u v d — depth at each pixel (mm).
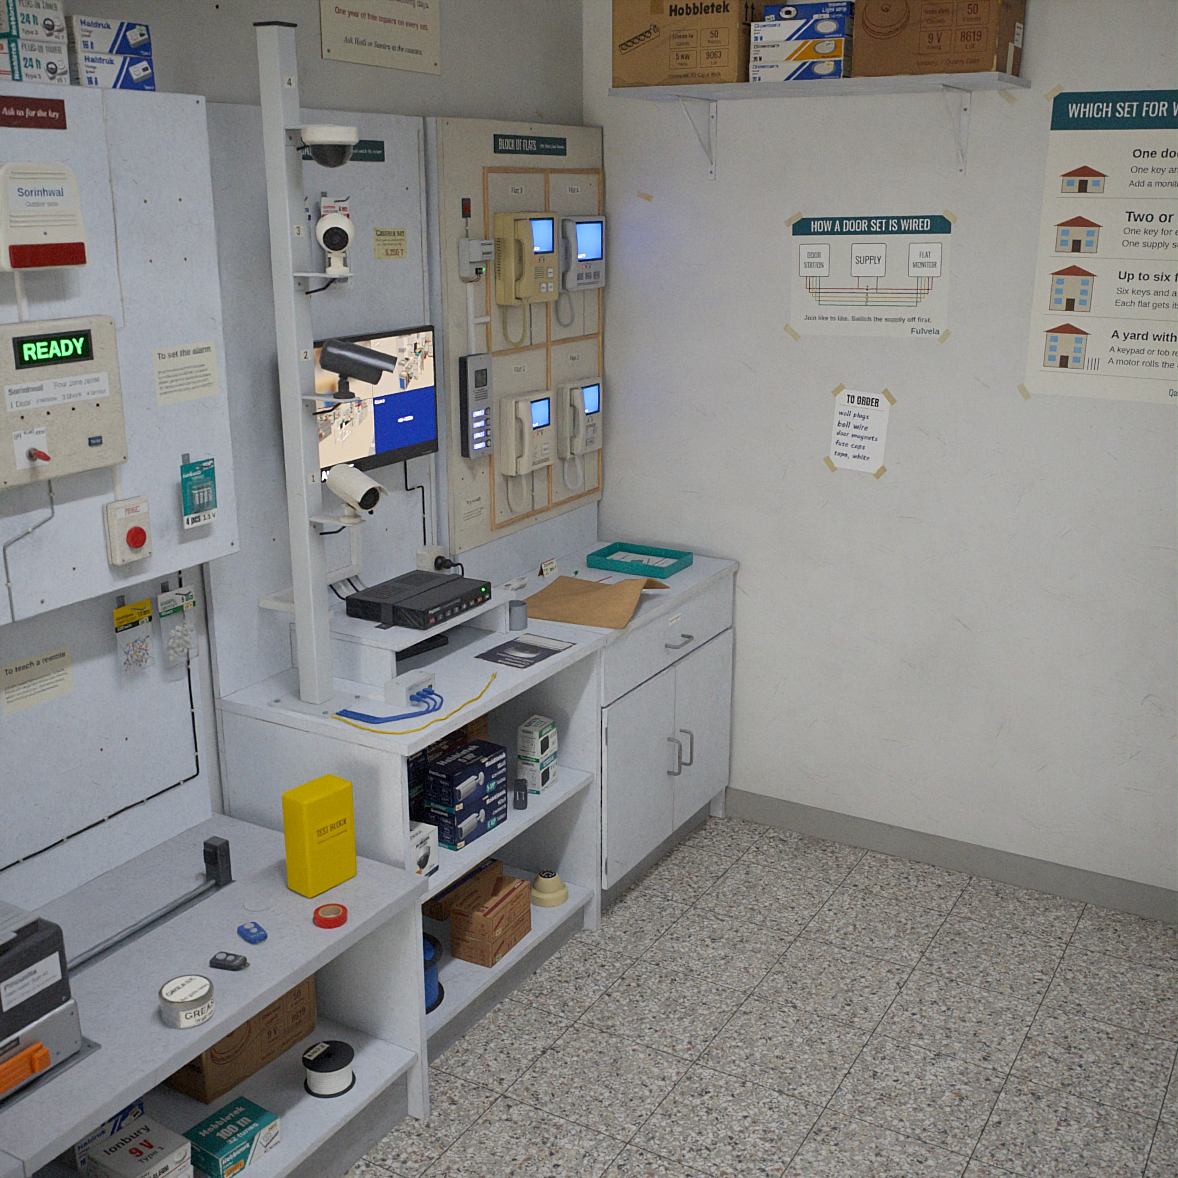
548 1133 2724
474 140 3250
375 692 2822
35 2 2130
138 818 2680
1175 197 3087
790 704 3910
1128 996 3181
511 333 3504
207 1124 2430
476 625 3275
